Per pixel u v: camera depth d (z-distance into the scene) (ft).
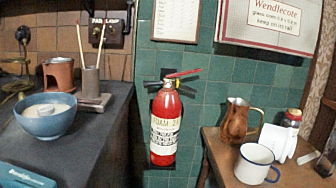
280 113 2.470
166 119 1.894
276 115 2.475
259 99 2.370
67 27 1.891
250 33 1.786
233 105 1.833
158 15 1.945
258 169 1.249
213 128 2.278
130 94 1.900
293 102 2.426
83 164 0.754
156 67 2.161
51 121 0.770
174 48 2.100
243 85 2.290
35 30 1.863
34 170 0.635
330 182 1.205
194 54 2.134
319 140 2.386
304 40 1.804
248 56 2.170
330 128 2.180
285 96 2.384
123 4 1.857
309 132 2.659
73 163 0.745
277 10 1.707
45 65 1.414
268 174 1.438
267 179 1.278
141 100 2.290
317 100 2.469
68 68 1.535
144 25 1.998
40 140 0.850
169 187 2.805
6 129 0.858
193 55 2.137
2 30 1.806
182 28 2.004
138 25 1.994
